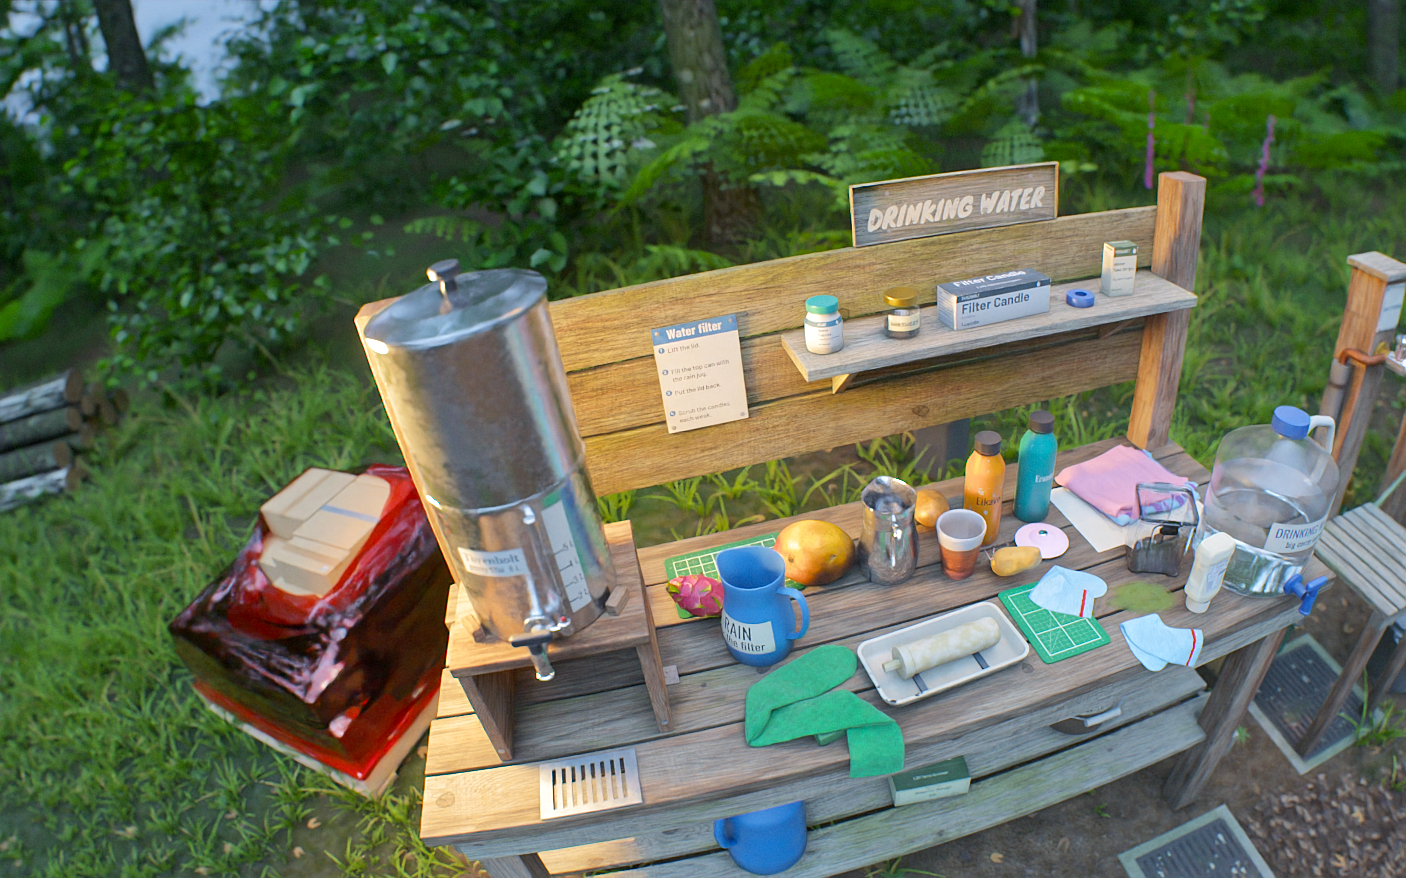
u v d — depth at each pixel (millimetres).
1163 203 1270
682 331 1275
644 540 2803
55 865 1634
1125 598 1160
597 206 4355
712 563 1429
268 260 4018
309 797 1907
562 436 888
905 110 5343
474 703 1007
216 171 5450
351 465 3560
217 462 3671
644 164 5023
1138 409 1502
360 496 2199
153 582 2932
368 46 3968
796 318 1303
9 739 2102
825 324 1189
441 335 751
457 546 914
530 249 4812
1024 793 1368
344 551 1968
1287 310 3346
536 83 9167
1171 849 1401
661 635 1284
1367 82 7090
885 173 4450
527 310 800
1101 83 5950
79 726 2067
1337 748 1463
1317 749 1483
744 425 1392
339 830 1803
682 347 1290
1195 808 1475
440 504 882
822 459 3098
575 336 1256
